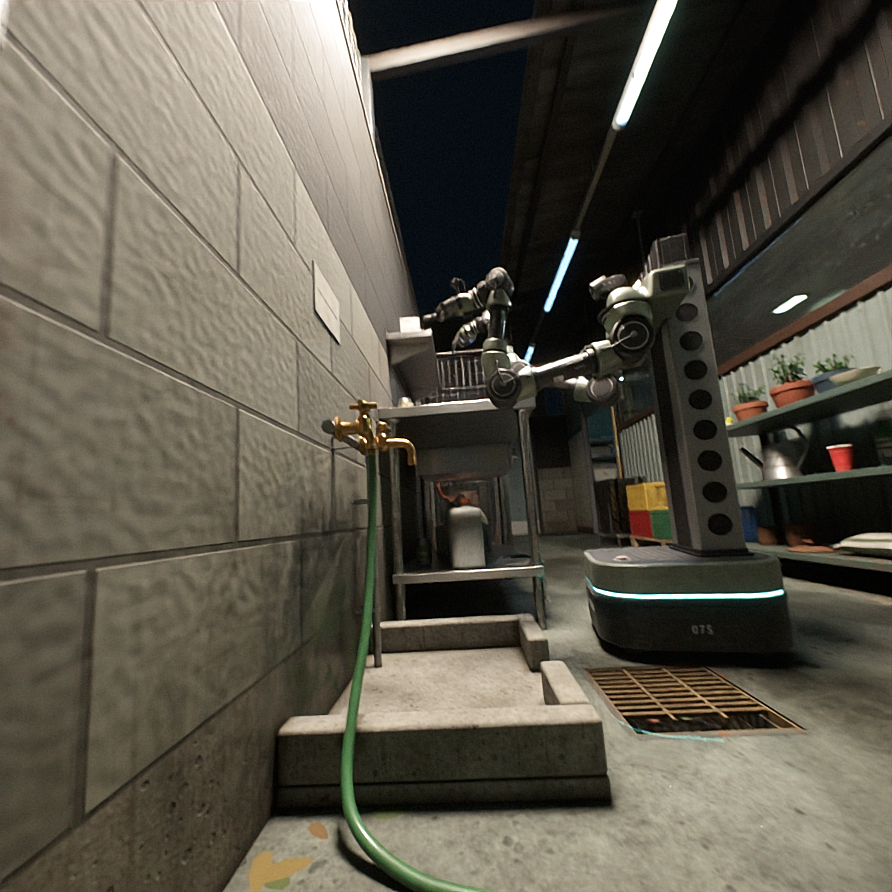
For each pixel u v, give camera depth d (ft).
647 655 3.420
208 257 1.631
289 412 2.307
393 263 7.237
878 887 1.300
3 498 0.844
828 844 1.470
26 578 0.876
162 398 1.320
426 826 1.684
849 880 1.329
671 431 3.976
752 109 7.986
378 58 6.508
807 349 7.066
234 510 1.686
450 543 4.755
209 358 1.589
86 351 1.059
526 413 4.680
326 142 3.470
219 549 1.565
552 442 23.036
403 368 6.926
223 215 1.764
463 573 4.460
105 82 1.182
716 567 3.151
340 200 3.804
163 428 1.315
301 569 2.317
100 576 1.052
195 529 1.435
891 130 5.602
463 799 1.799
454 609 5.589
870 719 2.250
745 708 2.467
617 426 15.547
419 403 8.985
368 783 1.844
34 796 0.861
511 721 1.843
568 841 1.560
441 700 2.632
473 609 5.514
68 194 1.040
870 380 4.593
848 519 6.502
